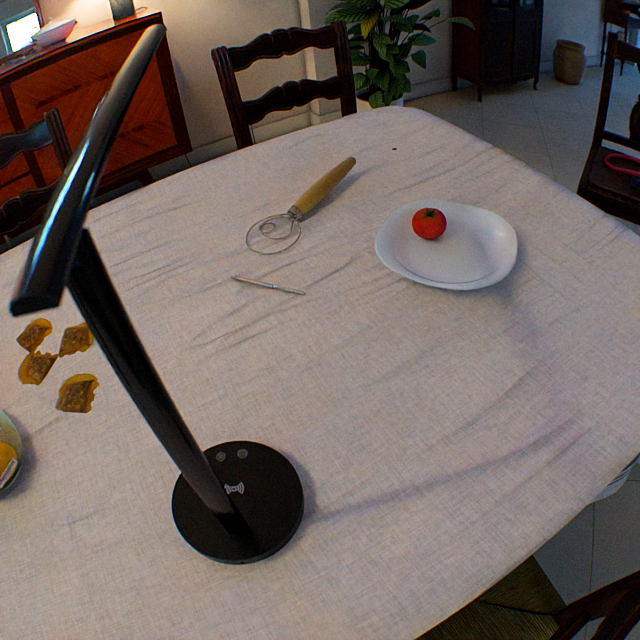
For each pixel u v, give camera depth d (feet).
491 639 1.993
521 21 9.350
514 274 2.459
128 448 1.911
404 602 1.344
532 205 2.856
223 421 1.985
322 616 1.352
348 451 1.843
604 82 4.977
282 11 7.861
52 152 5.970
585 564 3.436
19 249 2.973
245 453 1.798
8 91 5.090
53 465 1.853
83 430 1.984
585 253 2.518
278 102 4.755
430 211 2.590
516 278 2.436
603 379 1.907
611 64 4.773
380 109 3.921
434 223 2.565
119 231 3.044
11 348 2.391
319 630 1.310
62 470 1.835
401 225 2.728
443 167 3.271
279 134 9.514
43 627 1.316
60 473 1.824
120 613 1.391
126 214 3.142
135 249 2.910
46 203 3.911
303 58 8.723
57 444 1.932
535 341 2.132
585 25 11.757
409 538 1.540
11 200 3.659
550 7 10.708
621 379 1.881
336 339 2.254
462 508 1.592
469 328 2.228
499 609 2.113
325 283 2.528
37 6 5.426
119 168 6.796
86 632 1.322
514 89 10.990
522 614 2.063
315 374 2.123
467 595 1.320
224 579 1.496
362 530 1.595
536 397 1.912
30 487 1.770
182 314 2.459
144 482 1.793
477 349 2.136
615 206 4.729
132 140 6.619
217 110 8.550
